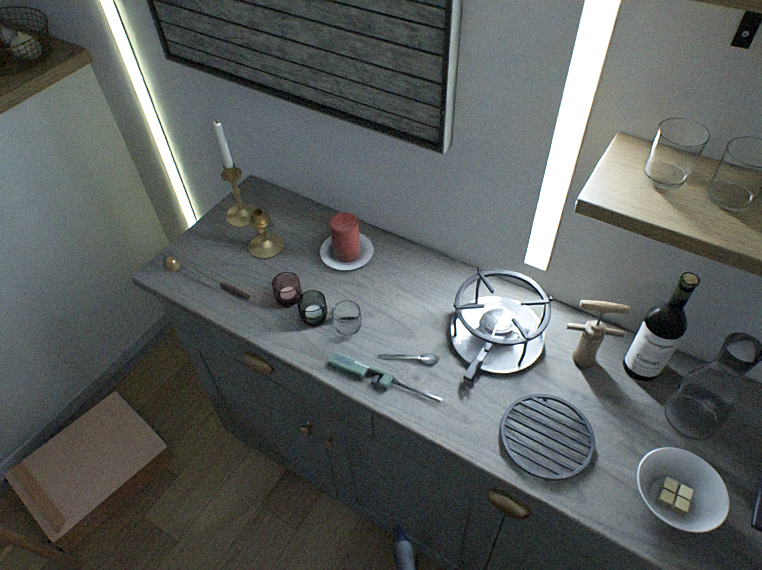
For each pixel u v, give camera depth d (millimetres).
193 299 1422
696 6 835
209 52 1412
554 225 1232
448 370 1267
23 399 2071
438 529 1605
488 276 1296
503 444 1136
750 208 885
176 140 1824
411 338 1325
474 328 1198
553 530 1194
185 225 2195
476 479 1230
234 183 1516
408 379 1256
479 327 1283
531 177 1186
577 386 1231
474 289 1411
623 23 901
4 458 2103
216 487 2074
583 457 1132
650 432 1160
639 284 1223
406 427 1187
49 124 1760
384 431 1325
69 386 2229
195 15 1352
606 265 1235
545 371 1257
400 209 1471
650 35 892
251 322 1370
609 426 1171
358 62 1186
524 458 1134
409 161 1341
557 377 1247
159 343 2485
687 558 1011
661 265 1161
